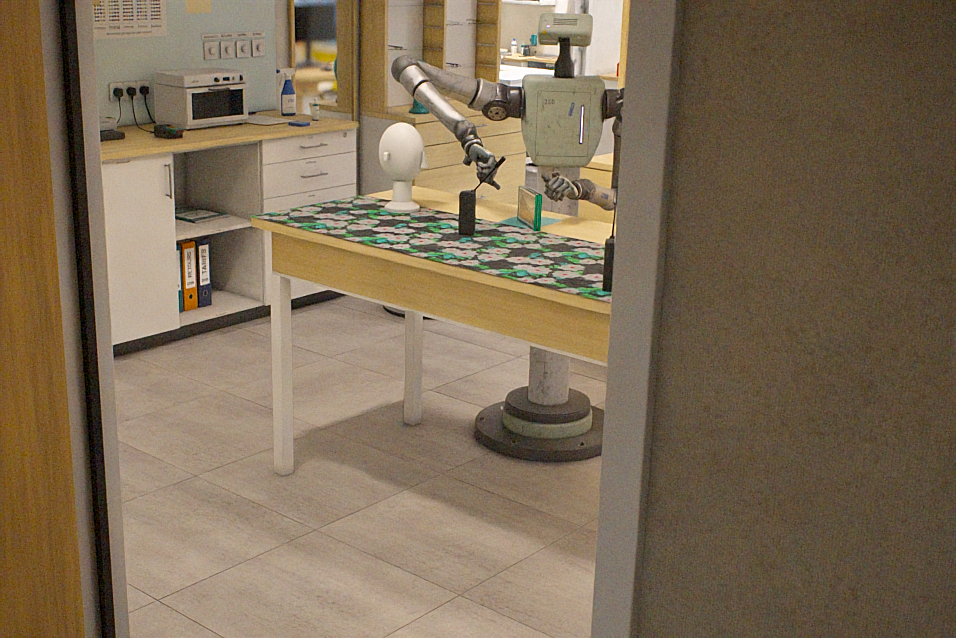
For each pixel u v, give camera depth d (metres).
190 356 5.468
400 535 3.884
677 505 1.034
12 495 1.585
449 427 4.753
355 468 4.364
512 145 7.408
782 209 0.917
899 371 0.885
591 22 4.162
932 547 0.896
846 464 0.926
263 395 5.030
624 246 1.000
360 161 7.050
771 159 0.915
